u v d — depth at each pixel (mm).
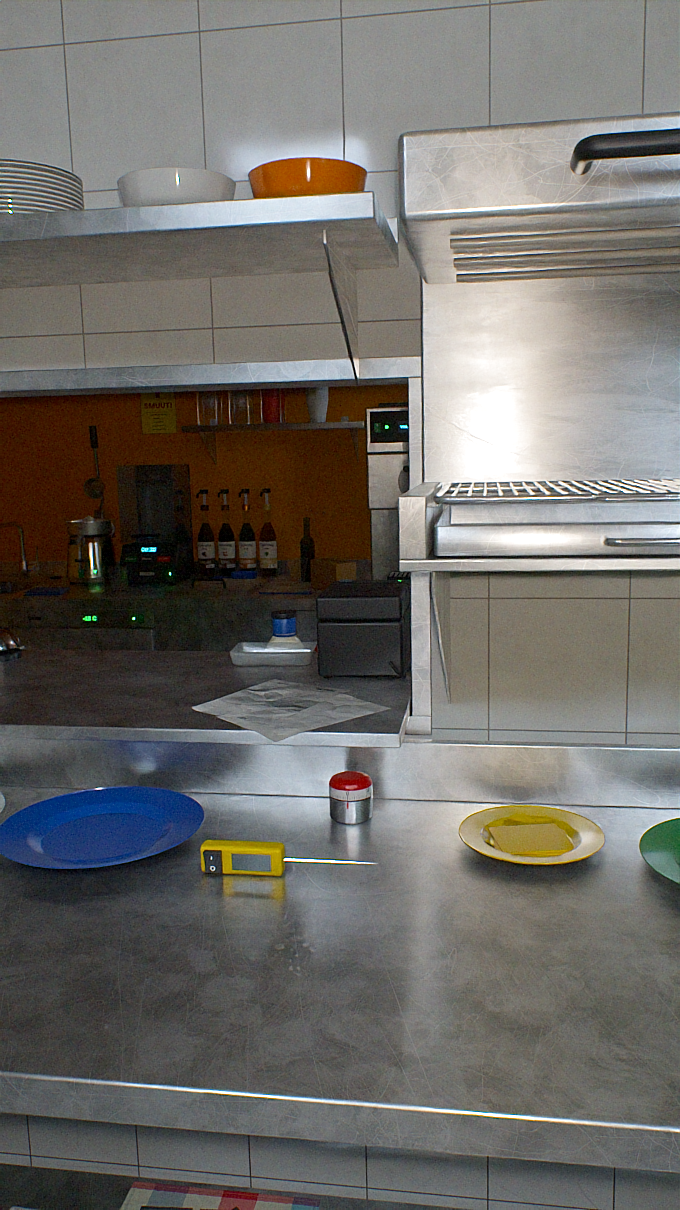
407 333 1333
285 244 1147
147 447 3971
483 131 849
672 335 1197
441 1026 857
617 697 1374
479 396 1245
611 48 1235
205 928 1043
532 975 936
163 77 1325
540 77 1253
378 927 1036
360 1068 802
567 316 1213
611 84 1242
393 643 1536
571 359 1220
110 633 3420
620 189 839
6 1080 807
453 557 944
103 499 3949
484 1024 858
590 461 1238
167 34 1315
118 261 1225
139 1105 791
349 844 1254
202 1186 1550
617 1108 746
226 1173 1607
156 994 918
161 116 1334
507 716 1403
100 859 1189
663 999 890
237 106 1317
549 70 1250
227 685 1542
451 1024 860
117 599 3412
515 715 1401
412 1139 758
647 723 1373
